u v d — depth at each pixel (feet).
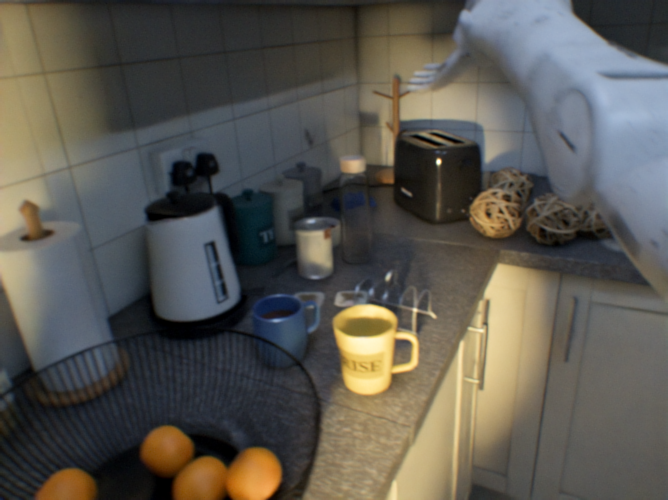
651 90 1.060
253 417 2.165
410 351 2.653
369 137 6.071
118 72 2.980
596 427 4.052
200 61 3.566
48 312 2.269
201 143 3.523
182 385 2.301
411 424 2.173
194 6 3.446
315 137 5.157
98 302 2.469
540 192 4.880
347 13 5.415
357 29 5.643
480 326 3.936
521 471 4.526
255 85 4.162
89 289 2.396
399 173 4.606
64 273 2.259
